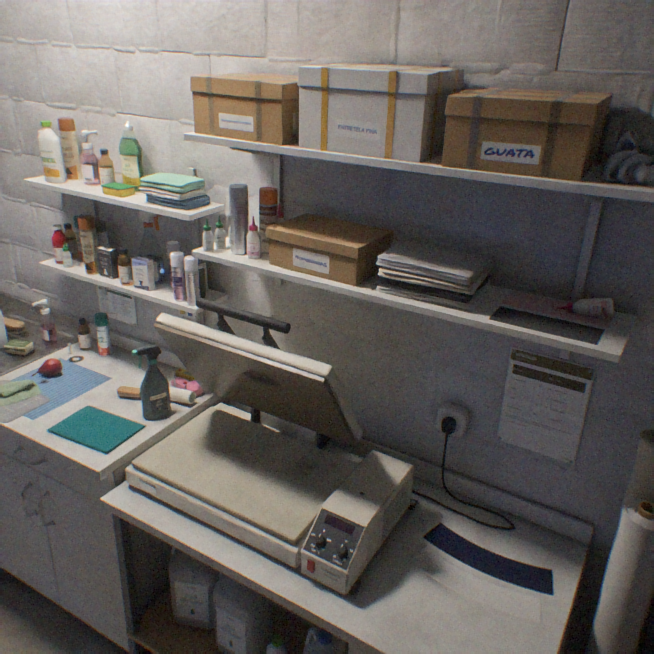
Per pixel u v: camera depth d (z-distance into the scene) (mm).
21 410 2218
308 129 1568
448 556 1755
